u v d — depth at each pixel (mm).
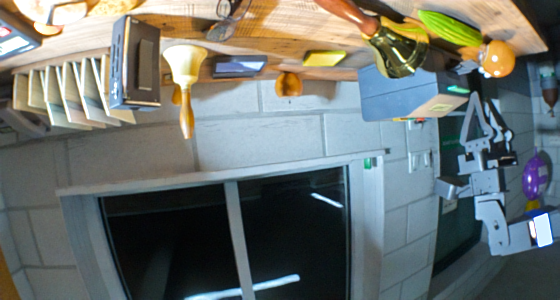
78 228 534
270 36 358
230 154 635
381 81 514
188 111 371
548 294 897
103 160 515
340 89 748
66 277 458
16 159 404
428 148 914
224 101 625
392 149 833
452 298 1118
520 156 1485
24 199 415
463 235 1416
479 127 1407
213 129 618
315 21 314
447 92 398
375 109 547
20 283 360
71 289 461
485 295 1258
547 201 1576
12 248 373
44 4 82
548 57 1313
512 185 1408
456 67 376
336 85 743
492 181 235
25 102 244
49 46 207
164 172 575
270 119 671
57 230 457
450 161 1287
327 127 733
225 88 624
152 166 564
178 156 587
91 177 502
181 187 705
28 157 422
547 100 1428
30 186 425
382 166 819
